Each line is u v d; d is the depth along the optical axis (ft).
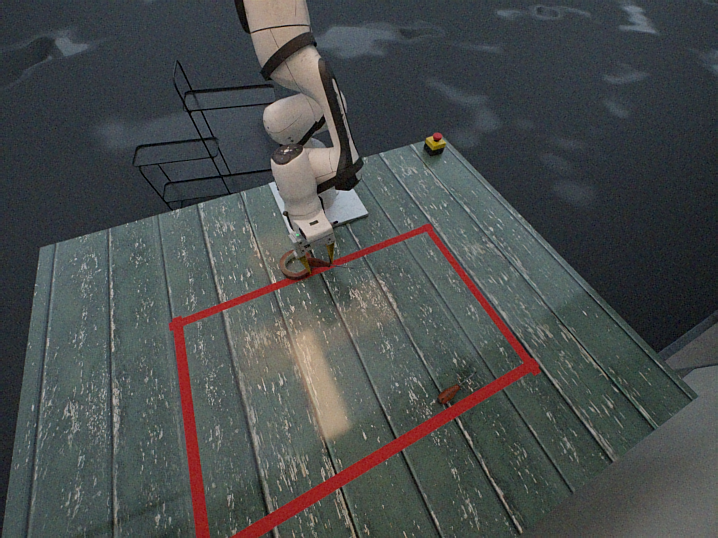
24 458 2.084
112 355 2.487
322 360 2.532
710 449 2.633
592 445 2.264
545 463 2.189
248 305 2.781
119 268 2.943
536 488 2.105
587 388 2.492
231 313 2.731
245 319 2.705
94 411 2.258
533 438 2.275
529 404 2.406
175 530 1.911
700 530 1.987
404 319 2.766
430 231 3.358
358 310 2.797
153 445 2.155
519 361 2.594
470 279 3.033
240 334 2.627
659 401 2.458
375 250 3.184
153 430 2.206
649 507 2.387
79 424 2.208
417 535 1.943
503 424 2.319
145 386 2.367
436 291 2.941
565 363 2.600
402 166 3.955
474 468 2.155
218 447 2.164
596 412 2.393
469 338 2.690
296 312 2.762
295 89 1.741
